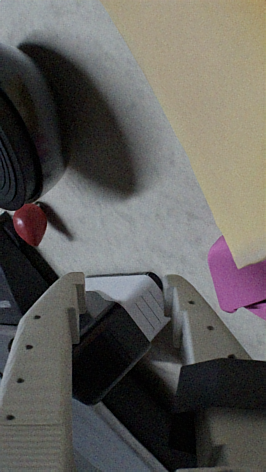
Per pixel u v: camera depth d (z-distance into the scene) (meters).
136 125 0.181
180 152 0.173
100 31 0.159
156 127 0.174
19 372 0.092
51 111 0.173
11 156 0.171
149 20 0.110
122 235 0.245
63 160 0.188
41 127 0.170
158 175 0.192
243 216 0.099
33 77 0.168
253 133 0.086
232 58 0.084
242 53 0.080
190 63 0.100
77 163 0.230
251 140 0.088
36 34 0.185
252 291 0.155
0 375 0.643
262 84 0.078
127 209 0.226
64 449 0.065
